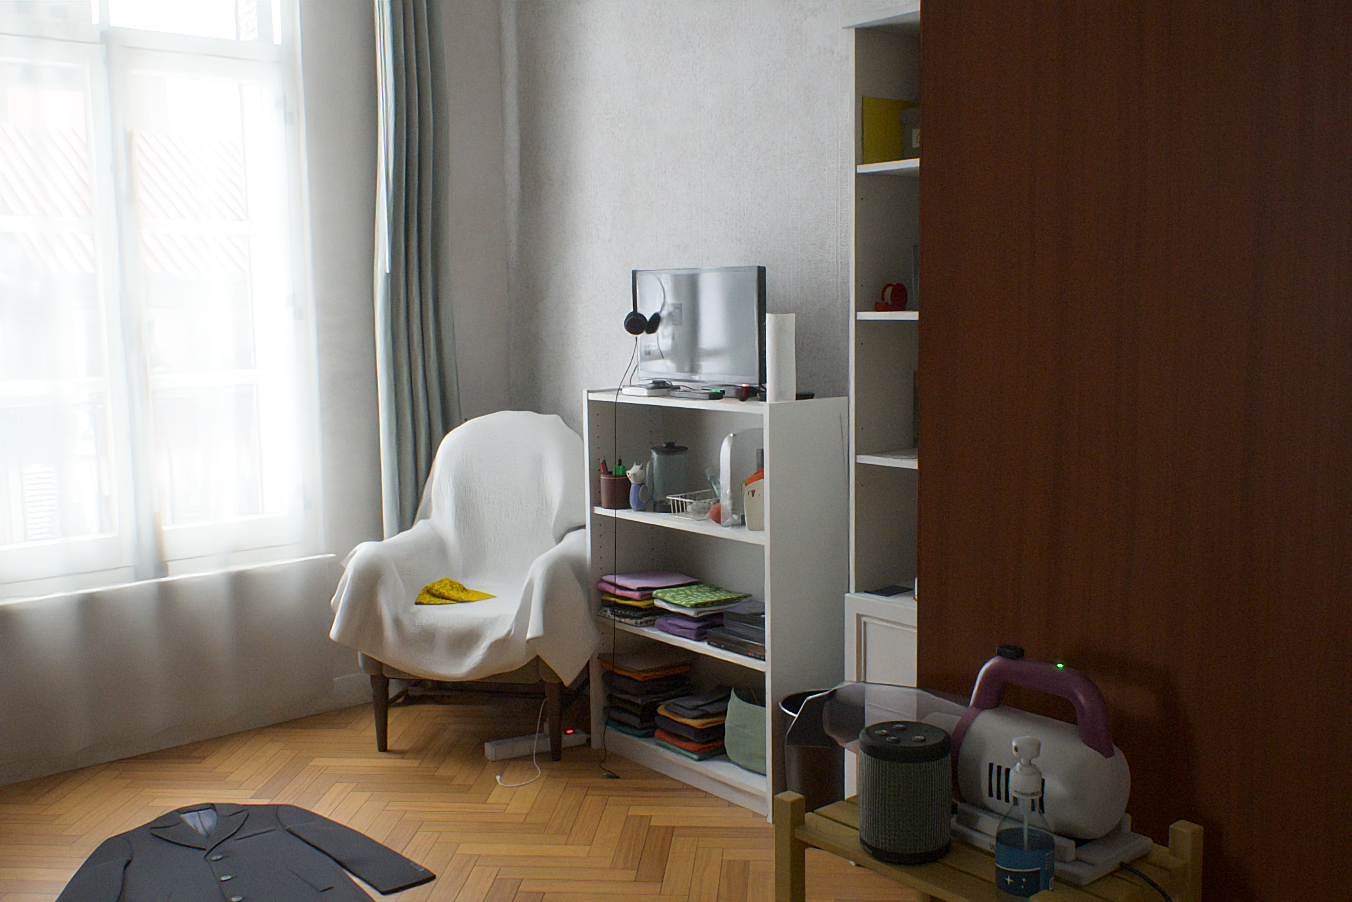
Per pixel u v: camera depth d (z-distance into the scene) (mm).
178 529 3961
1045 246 1157
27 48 3502
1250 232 1016
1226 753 1068
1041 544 1187
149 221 3775
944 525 1269
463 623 3713
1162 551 1096
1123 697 1136
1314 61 969
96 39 3600
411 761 3800
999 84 1179
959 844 1103
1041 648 1196
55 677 3659
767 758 3303
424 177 4192
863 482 2976
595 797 3505
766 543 3238
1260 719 1044
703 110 3751
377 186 4192
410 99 4128
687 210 3841
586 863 3097
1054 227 1148
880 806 1058
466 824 3338
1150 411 1094
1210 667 1073
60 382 3722
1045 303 1162
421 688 4057
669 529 3961
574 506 4088
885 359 2991
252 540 4032
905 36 2950
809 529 3315
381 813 3418
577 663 3703
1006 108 1175
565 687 4498
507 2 4450
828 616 3386
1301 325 993
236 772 3733
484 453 4180
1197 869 1064
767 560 3241
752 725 3441
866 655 2959
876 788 1059
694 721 3542
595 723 3868
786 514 3258
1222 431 1047
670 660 3806
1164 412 1084
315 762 3804
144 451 3802
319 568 4180
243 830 3301
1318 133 971
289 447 4069
